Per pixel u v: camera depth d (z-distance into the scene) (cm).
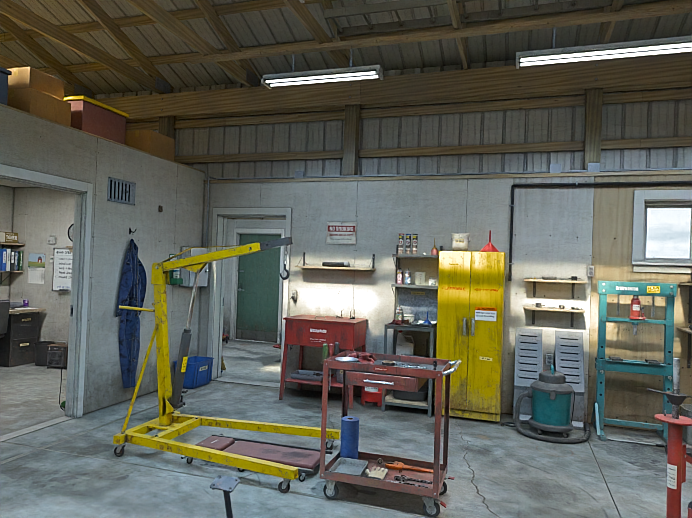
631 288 485.4
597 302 522.5
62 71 694.0
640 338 510.2
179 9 585.6
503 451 432.0
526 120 567.0
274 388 623.0
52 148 449.6
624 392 513.4
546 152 558.2
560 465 405.6
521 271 545.2
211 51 561.0
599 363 491.9
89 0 568.7
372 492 343.0
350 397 544.3
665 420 281.1
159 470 366.9
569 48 442.5
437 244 572.6
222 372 704.5
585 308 525.7
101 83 737.4
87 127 518.9
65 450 399.6
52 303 736.3
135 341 531.9
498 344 507.5
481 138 581.1
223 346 927.2
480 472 384.6
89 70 696.5
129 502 317.3
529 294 542.2
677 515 281.8
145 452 400.5
